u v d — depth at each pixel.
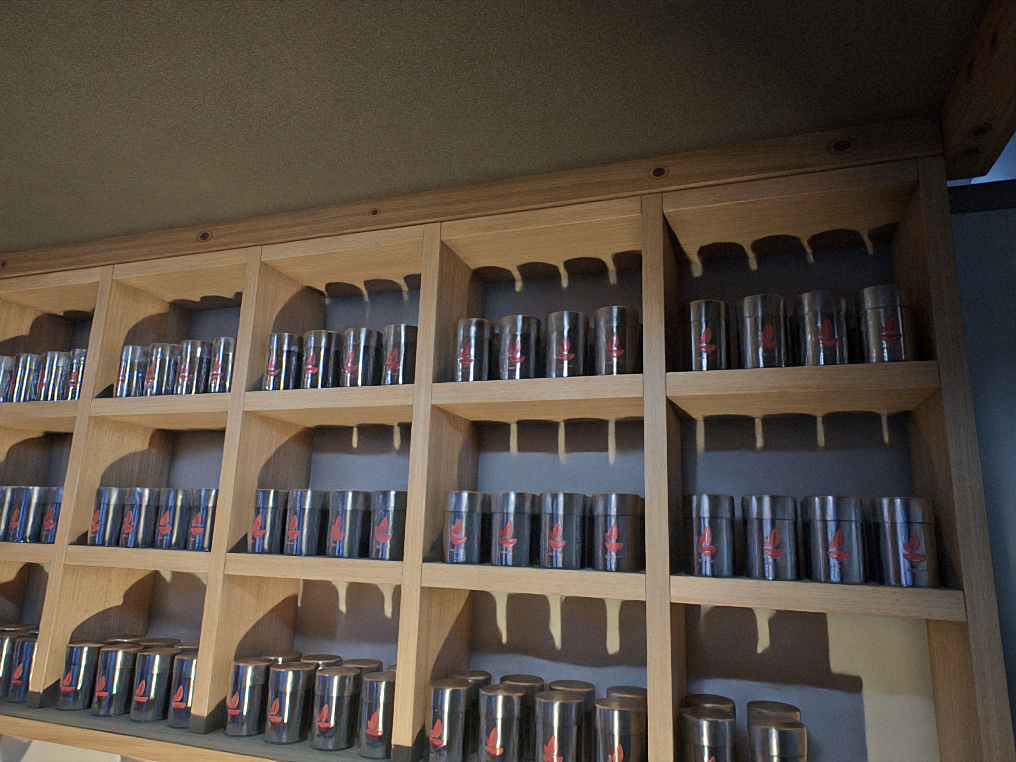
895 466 0.999
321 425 1.303
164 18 0.758
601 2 0.714
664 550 0.882
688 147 0.972
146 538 1.200
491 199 1.076
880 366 0.845
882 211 0.964
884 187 0.899
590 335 1.082
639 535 0.937
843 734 0.950
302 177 1.092
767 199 0.939
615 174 1.013
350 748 1.006
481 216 1.086
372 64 0.820
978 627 0.755
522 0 0.714
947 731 0.865
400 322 1.337
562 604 1.116
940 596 0.773
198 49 0.805
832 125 0.911
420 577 0.986
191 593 1.363
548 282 1.249
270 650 1.200
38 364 1.393
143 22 0.765
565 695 0.924
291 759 0.952
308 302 1.348
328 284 1.326
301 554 1.074
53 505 1.269
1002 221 0.945
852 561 0.817
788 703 0.980
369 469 1.289
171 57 0.821
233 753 0.969
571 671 1.089
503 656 1.130
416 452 1.031
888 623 0.960
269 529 1.110
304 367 1.148
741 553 1.043
